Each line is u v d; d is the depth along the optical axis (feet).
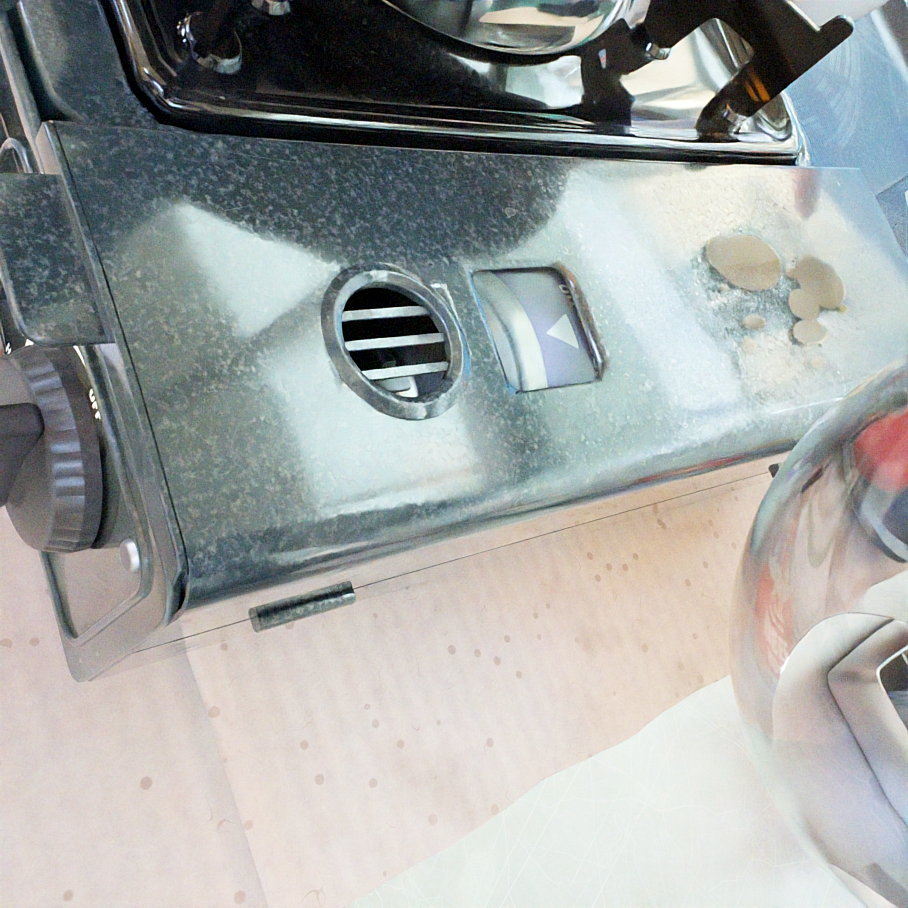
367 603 0.948
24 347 0.644
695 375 0.855
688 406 0.836
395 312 0.690
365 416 0.639
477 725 0.969
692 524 1.255
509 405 0.717
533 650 1.040
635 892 1.024
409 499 0.639
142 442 0.553
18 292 0.552
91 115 0.638
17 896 0.713
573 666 1.063
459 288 0.728
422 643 0.967
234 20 0.723
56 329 0.556
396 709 0.925
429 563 0.781
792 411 0.922
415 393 0.790
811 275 1.020
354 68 0.811
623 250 0.859
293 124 0.725
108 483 0.614
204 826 0.795
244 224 0.640
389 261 0.699
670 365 0.840
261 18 0.772
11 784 0.733
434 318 0.709
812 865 1.178
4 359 0.633
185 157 0.636
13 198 0.571
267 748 0.844
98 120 0.640
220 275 0.615
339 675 0.905
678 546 1.226
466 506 0.671
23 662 0.765
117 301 0.569
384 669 0.933
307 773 0.856
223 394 0.585
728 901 1.088
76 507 0.610
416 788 0.908
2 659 0.758
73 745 0.763
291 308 0.636
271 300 0.629
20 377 0.611
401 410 0.654
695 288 0.898
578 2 1.054
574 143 0.911
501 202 0.793
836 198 1.112
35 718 0.756
